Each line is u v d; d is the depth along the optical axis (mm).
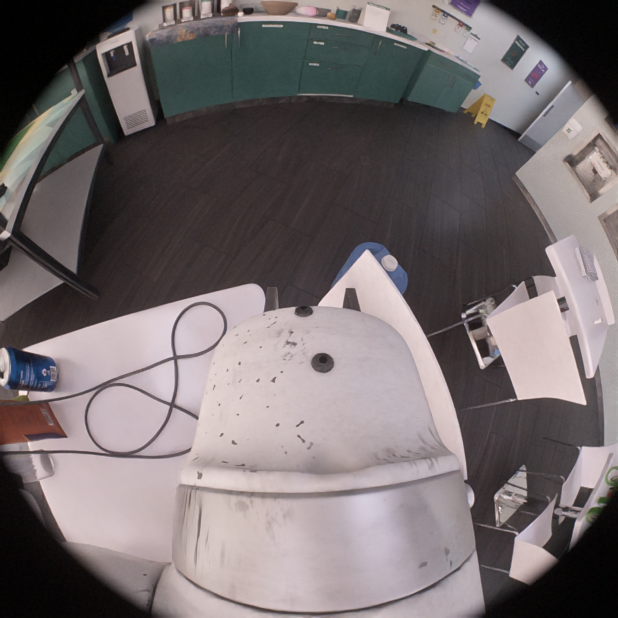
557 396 559
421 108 2256
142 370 278
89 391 244
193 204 1221
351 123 1748
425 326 1258
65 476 182
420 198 1574
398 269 947
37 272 685
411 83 1851
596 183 1214
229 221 1228
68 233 786
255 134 1491
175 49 785
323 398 52
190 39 763
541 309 555
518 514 969
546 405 1294
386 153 1679
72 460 199
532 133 2861
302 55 1218
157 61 804
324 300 514
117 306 974
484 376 1244
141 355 288
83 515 165
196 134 1411
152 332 301
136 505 211
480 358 1247
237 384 57
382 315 408
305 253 1250
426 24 1183
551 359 548
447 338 1265
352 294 103
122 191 1162
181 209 1198
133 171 1221
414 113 2131
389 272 934
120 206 1129
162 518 215
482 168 2044
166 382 286
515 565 442
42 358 205
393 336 75
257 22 819
